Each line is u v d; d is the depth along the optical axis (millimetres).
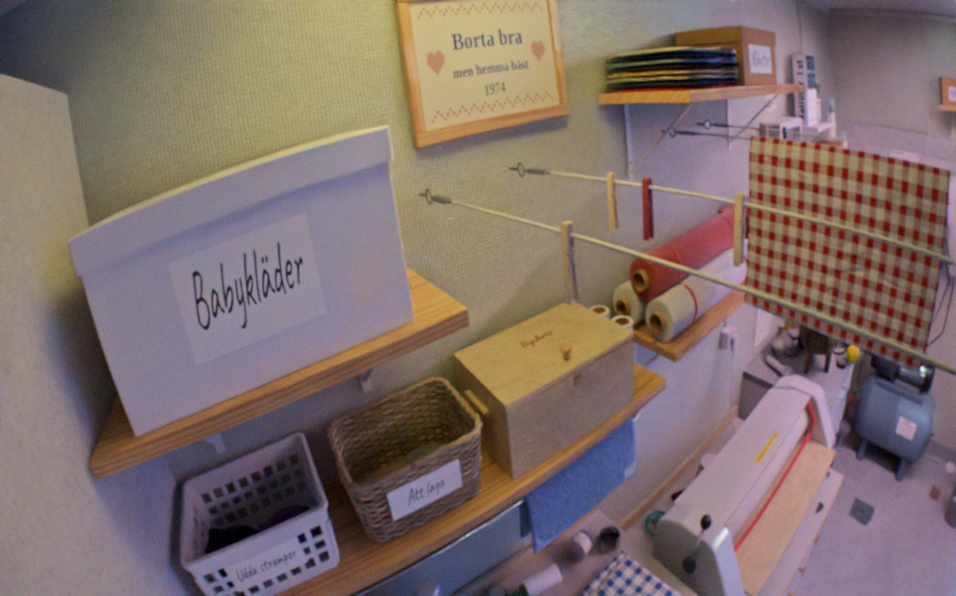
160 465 595
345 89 686
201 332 410
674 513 1051
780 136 1304
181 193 373
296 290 457
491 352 836
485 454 803
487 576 1057
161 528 508
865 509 1576
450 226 830
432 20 720
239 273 422
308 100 660
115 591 311
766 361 1628
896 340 569
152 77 527
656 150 1082
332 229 466
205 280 404
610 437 860
